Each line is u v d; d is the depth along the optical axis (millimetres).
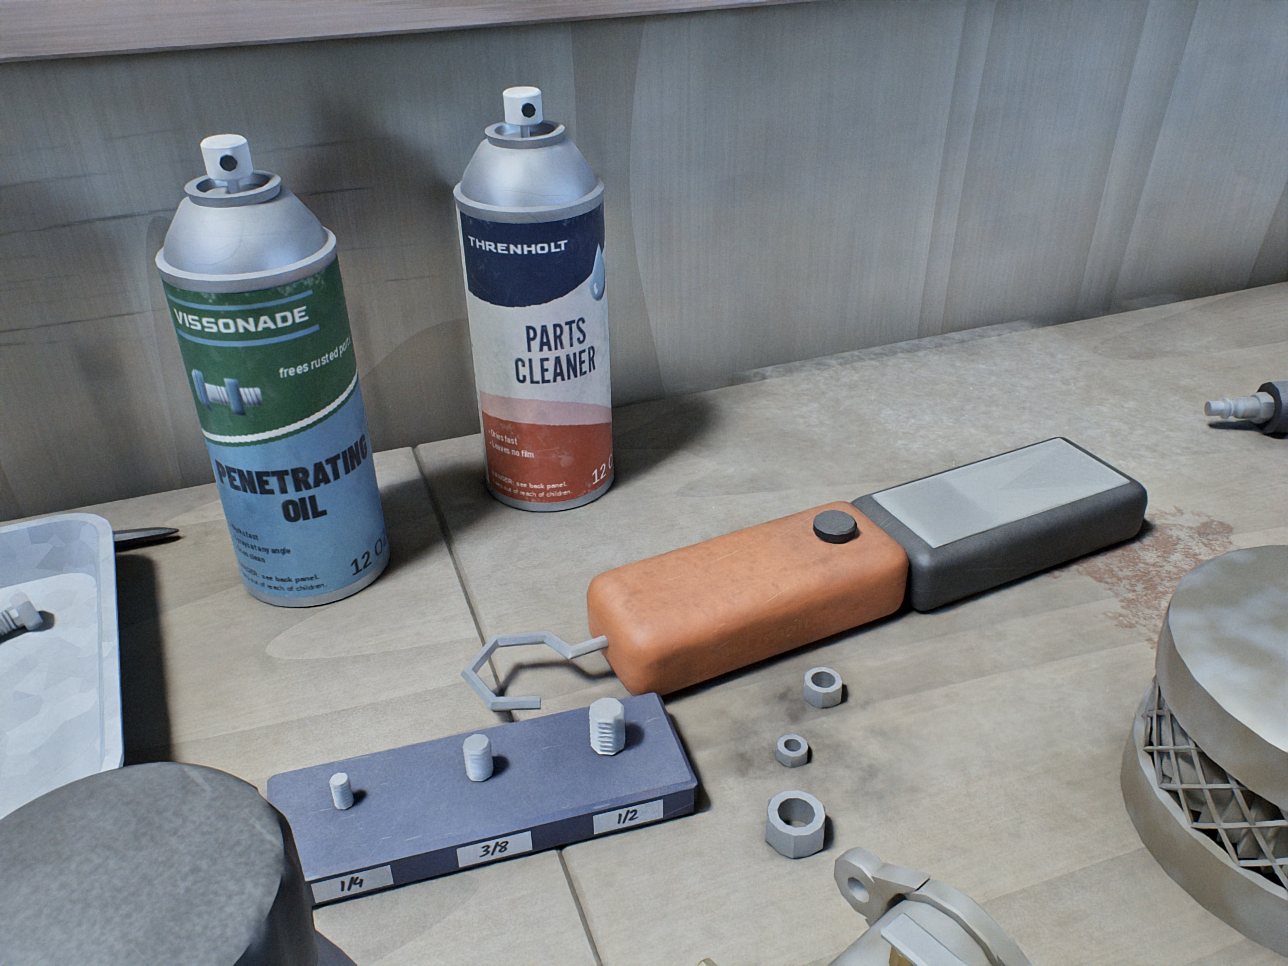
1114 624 459
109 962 94
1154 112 670
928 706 420
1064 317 729
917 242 657
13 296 499
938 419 607
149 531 512
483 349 499
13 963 94
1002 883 353
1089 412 611
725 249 614
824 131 599
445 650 451
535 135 475
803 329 660
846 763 396
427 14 470
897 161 624
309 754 403
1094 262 714
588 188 470
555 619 466
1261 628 342
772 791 385
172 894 100
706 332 637
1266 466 562
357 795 366
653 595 422
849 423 606
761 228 615
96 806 109
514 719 419
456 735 388
